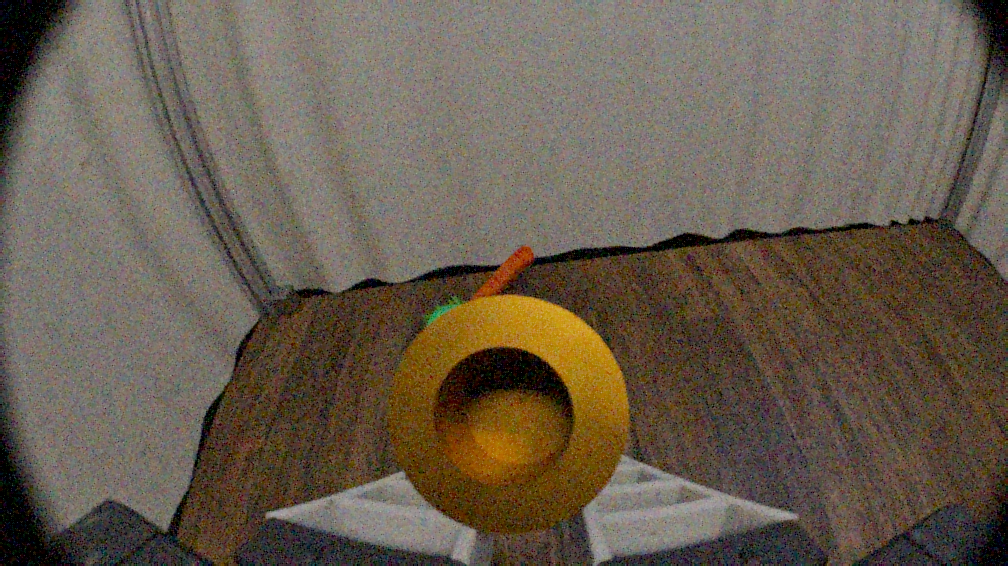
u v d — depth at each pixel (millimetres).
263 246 498
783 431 286
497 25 337
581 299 477
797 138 425
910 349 300
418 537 55
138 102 235
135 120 240
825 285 429
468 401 80
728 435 300
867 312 371
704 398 338
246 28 273
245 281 475
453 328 63
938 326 305
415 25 335
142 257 274
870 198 505
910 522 148
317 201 458
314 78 348
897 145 409
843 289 415
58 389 127
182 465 281
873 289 401
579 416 55
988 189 329
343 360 437
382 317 494
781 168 467
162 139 294
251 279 469
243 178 423
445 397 64
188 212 364
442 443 58
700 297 451
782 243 520
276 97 348
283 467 316
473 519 52
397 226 494
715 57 374
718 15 332
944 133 368
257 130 373
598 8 333
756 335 387
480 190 474
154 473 230
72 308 166
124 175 245
